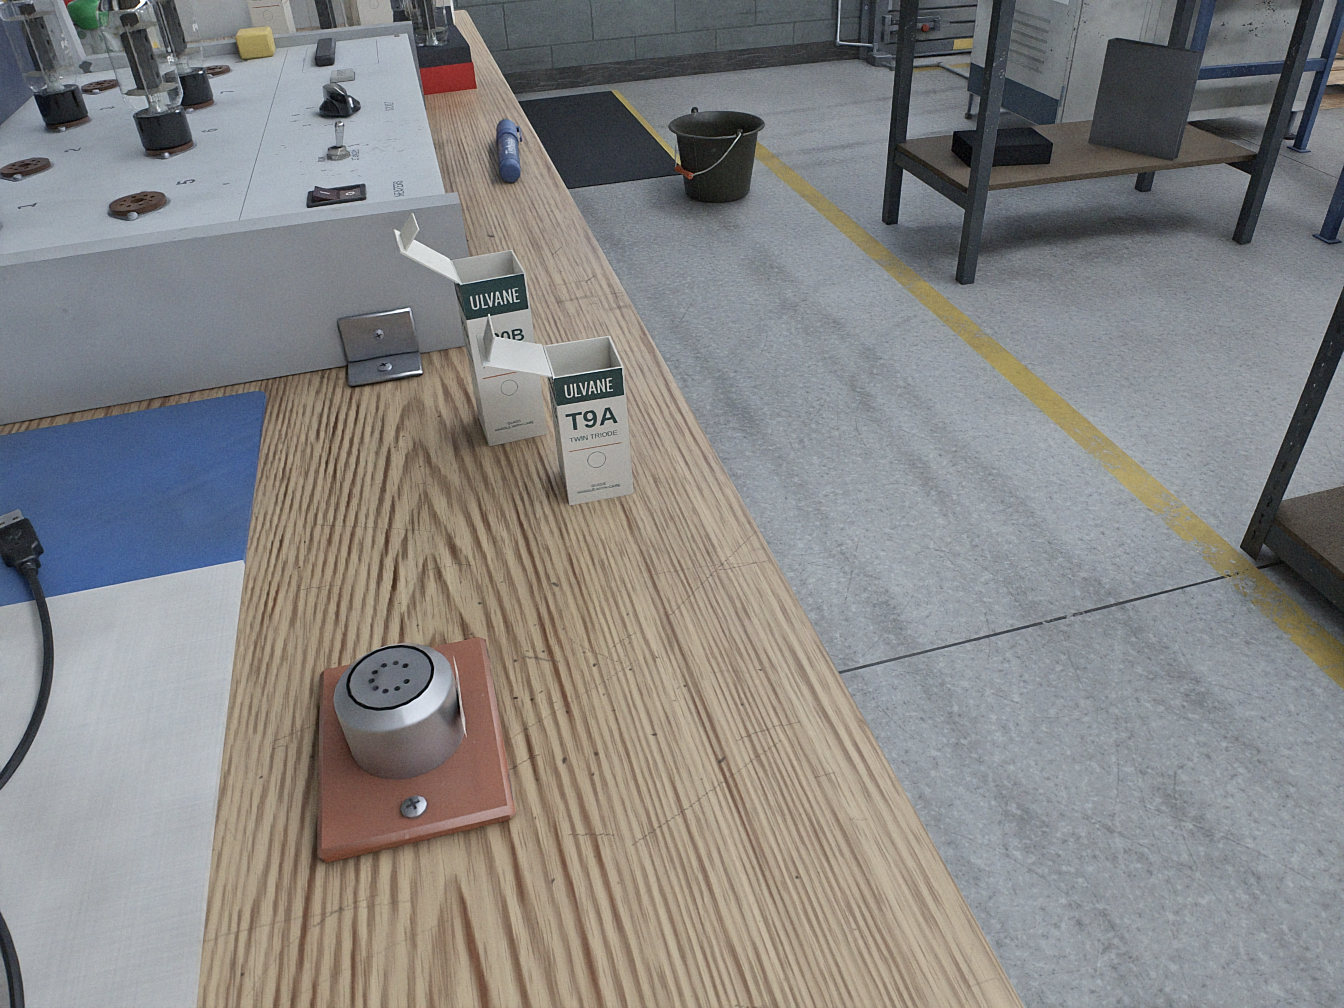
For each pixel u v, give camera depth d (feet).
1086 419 6.888
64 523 1.385
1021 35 11.205
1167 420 6.845
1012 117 12.973
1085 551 5.740
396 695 0.962
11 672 1.144
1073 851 4.151
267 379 1.727
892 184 9.693
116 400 1.668
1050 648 5.123
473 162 2.685
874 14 15.313
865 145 12.135
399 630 1.197
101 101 2.507
